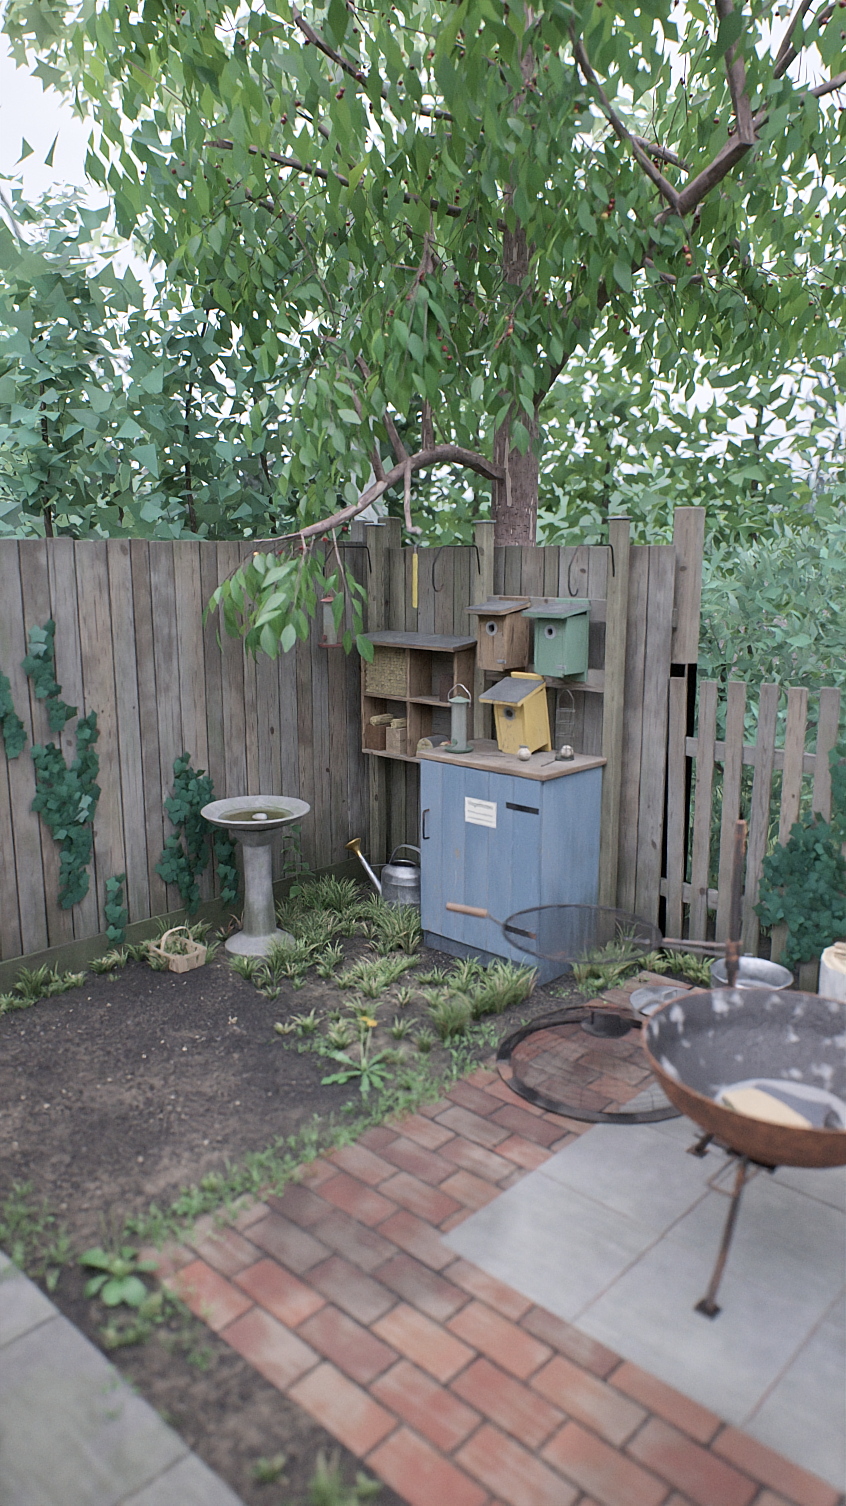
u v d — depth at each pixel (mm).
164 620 4141
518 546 4358
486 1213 2586
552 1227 2532
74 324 4376
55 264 4472
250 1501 1807
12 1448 1913
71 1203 2636
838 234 5366
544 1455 1897
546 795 3812
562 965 4047
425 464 4439
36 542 3705
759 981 3588
